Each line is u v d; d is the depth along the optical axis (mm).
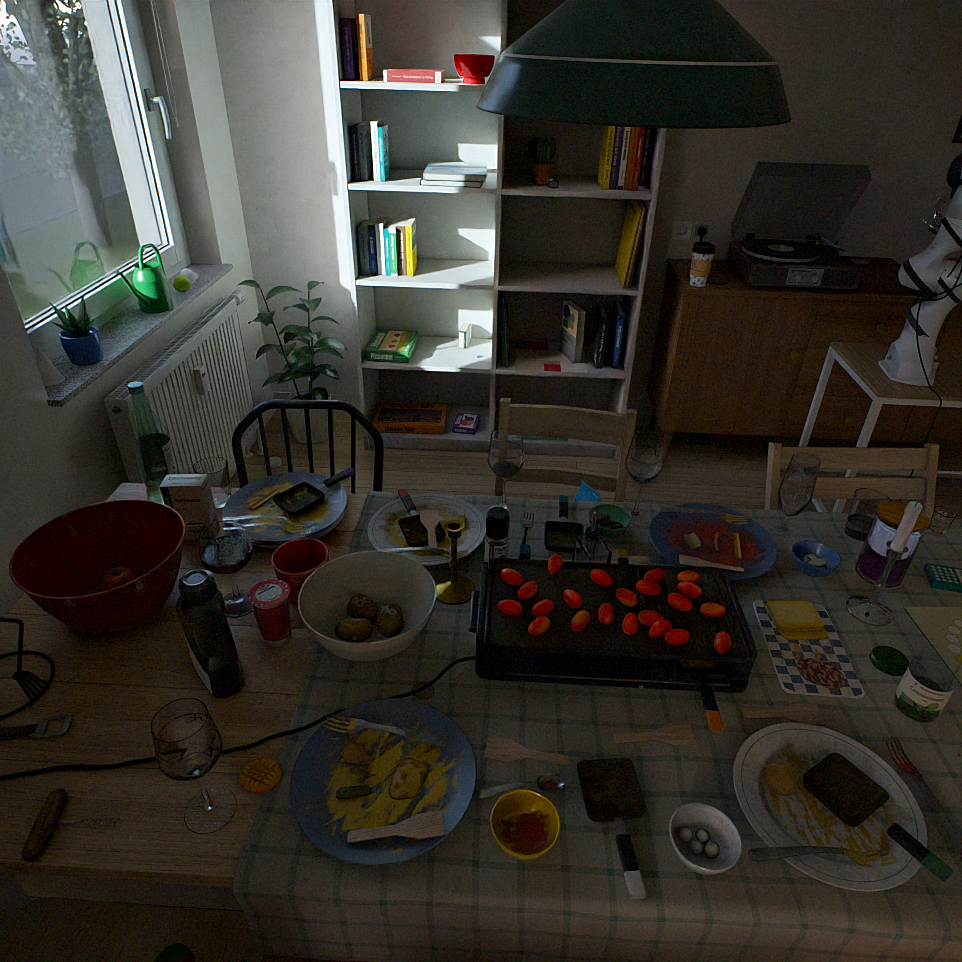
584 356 3175
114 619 1197
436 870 915
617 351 3027
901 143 2810
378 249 2859
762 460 3294
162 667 1198
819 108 2756
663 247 3080
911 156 2834
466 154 2894
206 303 2764
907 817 975
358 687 1171
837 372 2900
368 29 2483
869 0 2558
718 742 1095
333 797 993
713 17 680
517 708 1142
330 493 1598
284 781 1021
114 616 1190
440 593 1358
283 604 1199
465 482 3076
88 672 1185
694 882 911
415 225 2911
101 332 2234
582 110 660
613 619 1188
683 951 929
